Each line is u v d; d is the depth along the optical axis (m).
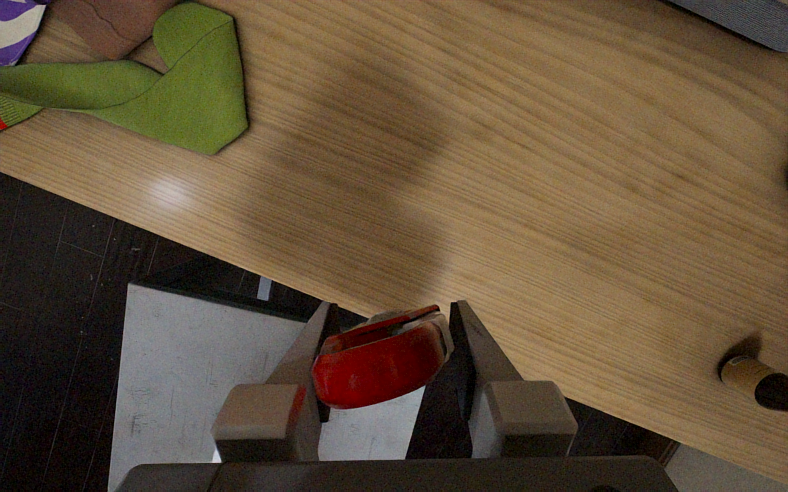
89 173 0.297
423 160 0.296
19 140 0.291
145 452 0.521
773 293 0.320
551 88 0.286
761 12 0.240
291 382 0.075
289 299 1.238
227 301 0.489
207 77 0.270
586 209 0.305
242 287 1.228
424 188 0.301
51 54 0.279
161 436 0.516
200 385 0.501
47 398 1.307
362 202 0.303
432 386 1.306
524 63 0.282
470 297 0.320
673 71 0.284
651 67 0.283
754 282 0.318
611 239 0.310
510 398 0.067
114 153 0.294
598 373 0.335
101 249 1.200
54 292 1.228
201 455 0.523
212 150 0.287
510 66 0.282
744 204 0.305
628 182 0.300
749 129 0.293
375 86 0.285
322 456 0.524
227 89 0.272
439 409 1.324
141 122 0.281
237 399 0.067
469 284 0.317
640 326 0.326
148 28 0.264
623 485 0.052
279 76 0.283
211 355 0.492
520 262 0.313
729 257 0.314
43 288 1.225
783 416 0.345
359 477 0.053
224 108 0.276
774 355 0.332
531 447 0.064
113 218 1.180
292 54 0.280
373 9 0.274
